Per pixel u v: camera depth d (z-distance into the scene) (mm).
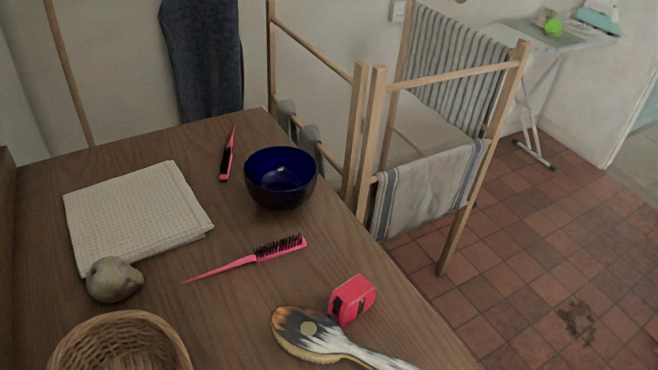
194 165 870
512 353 1559
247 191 819
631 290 1824
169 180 795
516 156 2624
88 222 696
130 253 652
